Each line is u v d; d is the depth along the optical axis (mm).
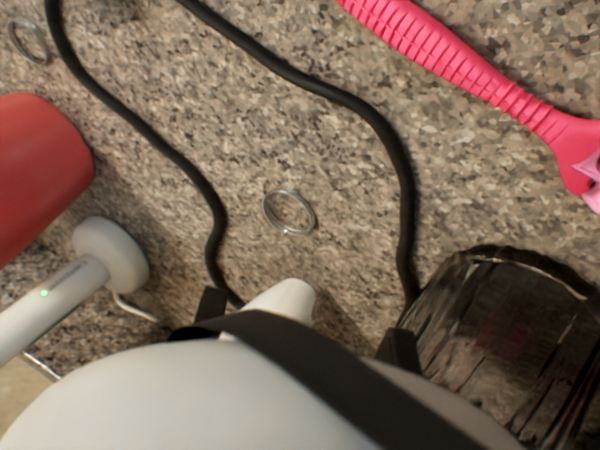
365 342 371
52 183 378
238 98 299
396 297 329
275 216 341
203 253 410
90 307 519
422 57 214
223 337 327
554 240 250
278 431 64
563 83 208
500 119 230
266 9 256
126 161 390
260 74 281
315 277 357
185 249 420
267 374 72
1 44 384
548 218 245
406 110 250
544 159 230
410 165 267
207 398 68
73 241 467
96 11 316
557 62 205
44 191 374
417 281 311
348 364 75
